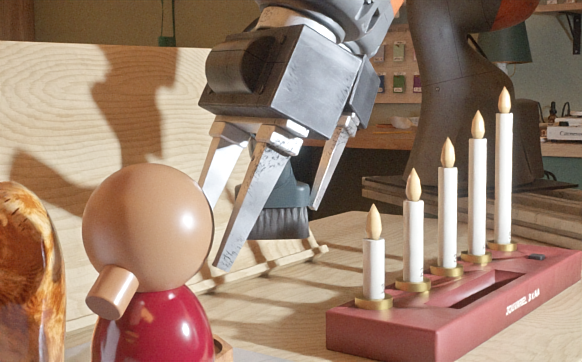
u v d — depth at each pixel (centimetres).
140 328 49.8
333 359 70.4
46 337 59.1
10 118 84.5
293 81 50.5
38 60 91.4
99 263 49.9
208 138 105.7
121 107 97.1
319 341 75.3
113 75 98.9
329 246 118.7
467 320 70.6
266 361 69.9
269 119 52.7
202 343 51.6
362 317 70.3
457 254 112.1
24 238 57.8
